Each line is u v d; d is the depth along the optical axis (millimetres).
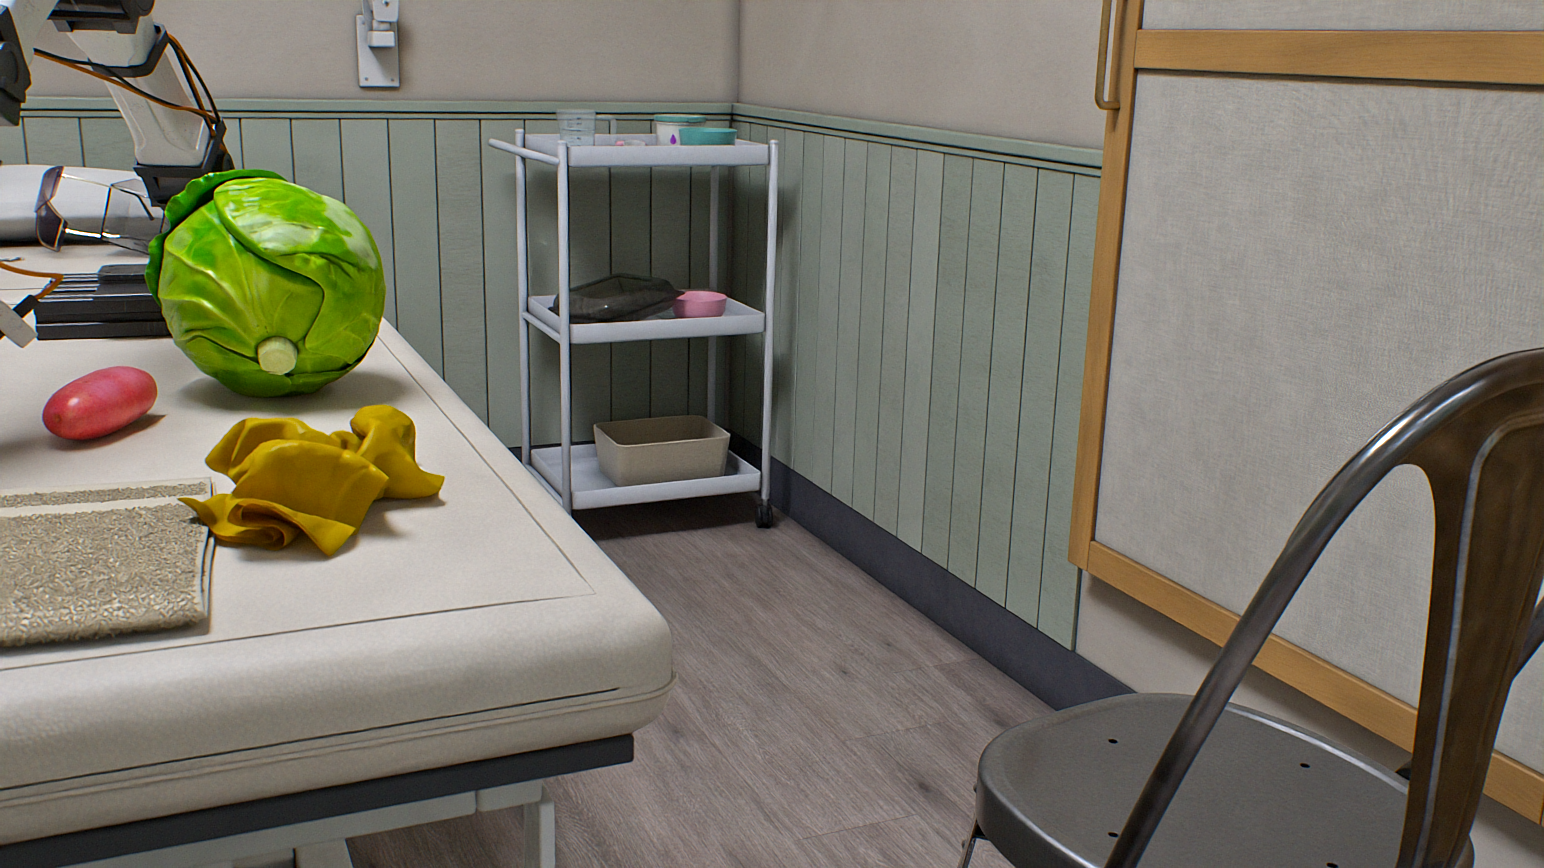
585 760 832
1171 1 1863
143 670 720
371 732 753
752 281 3278
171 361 1354
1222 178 1804
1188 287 1879
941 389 2545
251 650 743
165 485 950
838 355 2907
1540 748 1457
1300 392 1714
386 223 3034
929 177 2519
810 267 2992
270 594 810
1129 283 1989
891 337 2696
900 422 2693
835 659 2479
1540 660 1448
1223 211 1807
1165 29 1878
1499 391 811
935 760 2139
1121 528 2053
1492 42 1428
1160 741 1267
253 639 755
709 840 1910
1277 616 852
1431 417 799
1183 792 1185
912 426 2652
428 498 979
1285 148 1703
